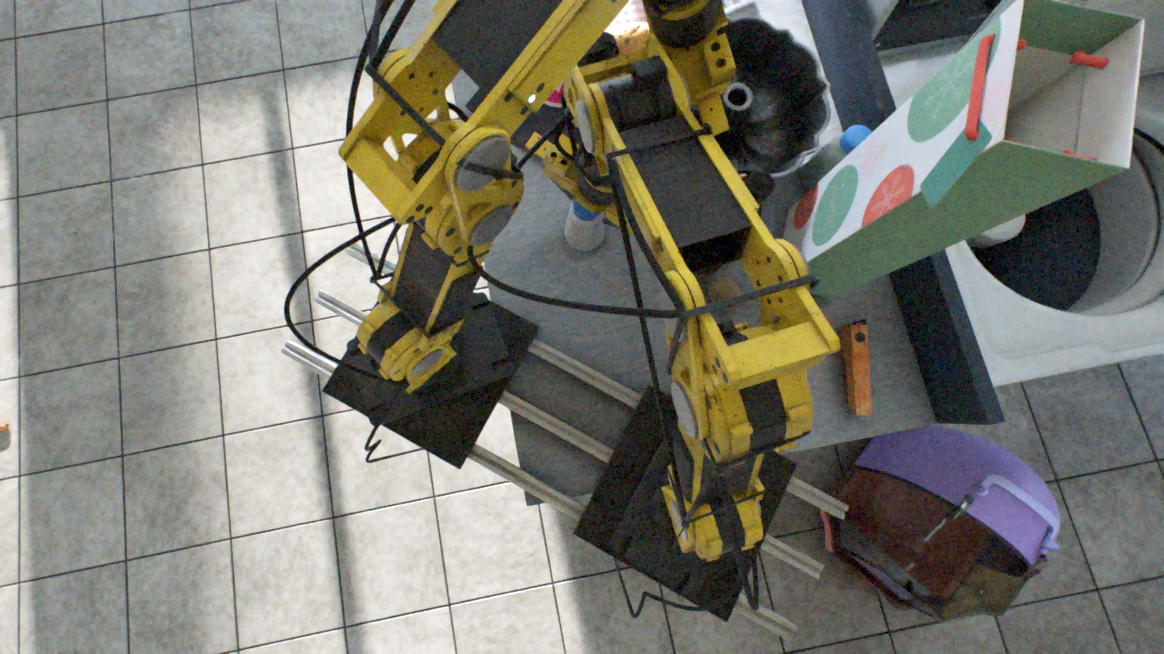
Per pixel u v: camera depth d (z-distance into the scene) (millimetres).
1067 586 1506
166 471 1589
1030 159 364
